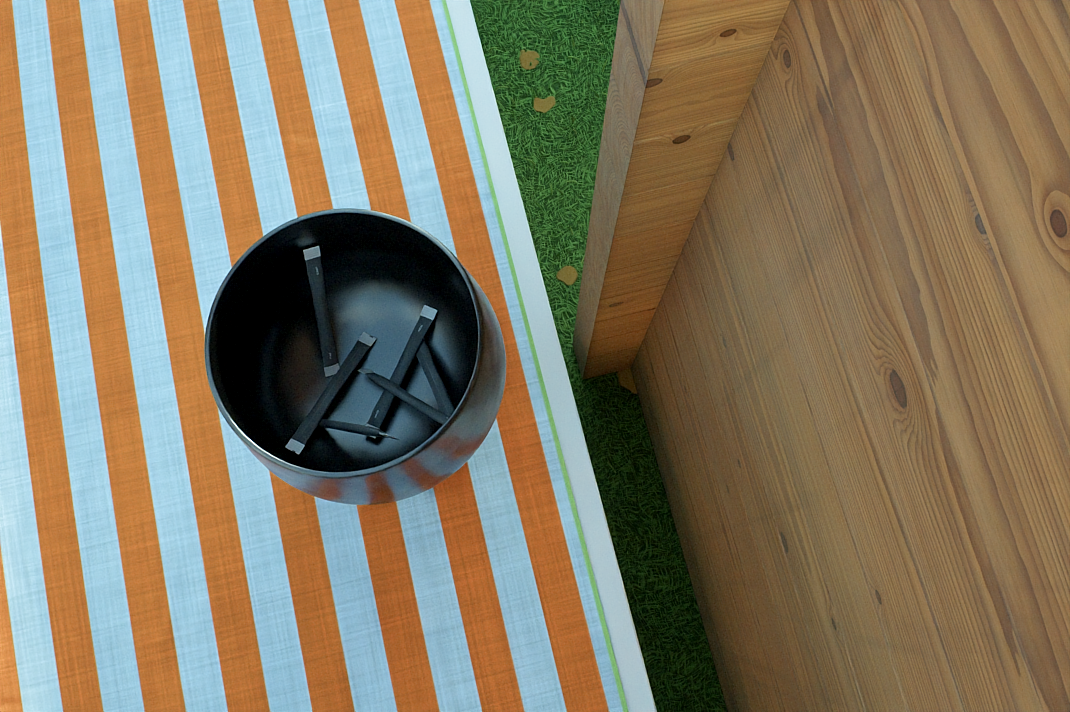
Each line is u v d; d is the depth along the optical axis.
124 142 0.859
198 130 0.862
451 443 0.615
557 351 0.817
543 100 1.812
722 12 0.613
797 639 0.998
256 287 0.674
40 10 0.891
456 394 0.733
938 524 0.589
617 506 1.633
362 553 0.775
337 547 0.776
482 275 0.831
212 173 0.853
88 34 0.885
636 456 1.643
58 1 0.893
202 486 0.788
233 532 0.779
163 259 0.834
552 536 0.779
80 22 0.888
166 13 0.890
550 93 1.816
